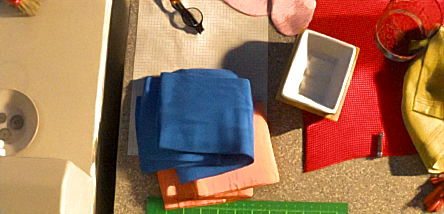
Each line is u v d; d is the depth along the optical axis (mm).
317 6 992
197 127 896
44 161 767
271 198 916
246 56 970
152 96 942
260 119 922
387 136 939
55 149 927
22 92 923
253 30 981
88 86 952
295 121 945
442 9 993
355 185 921
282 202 911
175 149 893
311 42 938
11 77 955
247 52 972
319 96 929
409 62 970
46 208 731
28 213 729
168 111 913
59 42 970
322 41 930
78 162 922
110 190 1063
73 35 973
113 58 1049
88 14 982
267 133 921
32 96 947
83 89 951
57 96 948
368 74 964
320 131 940
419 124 923
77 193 808
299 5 986
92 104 945
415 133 920
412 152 933
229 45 974
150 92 943
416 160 931
